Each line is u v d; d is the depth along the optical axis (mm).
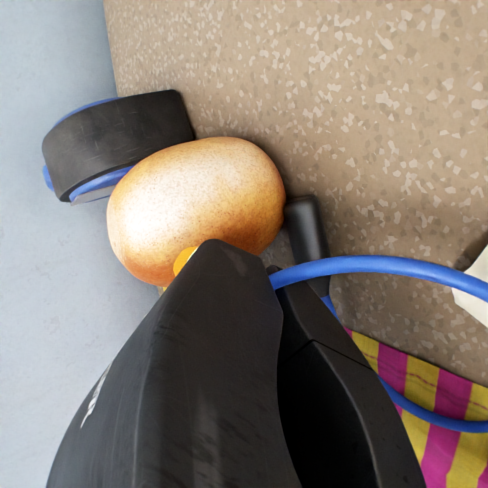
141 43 212
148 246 128
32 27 216
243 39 151
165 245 128
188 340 68
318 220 143
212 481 51
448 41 93
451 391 127
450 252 114
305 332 94
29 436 272
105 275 289
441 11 91
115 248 139
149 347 65
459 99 96
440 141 105
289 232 147
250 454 57
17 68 217
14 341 253
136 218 127
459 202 107
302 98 139
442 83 98
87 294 283
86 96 250
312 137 142
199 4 163
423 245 121
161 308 75
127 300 305
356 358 98
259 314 88
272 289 102
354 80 120
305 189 153
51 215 254
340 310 160
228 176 134
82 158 174
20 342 256
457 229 110
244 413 63
